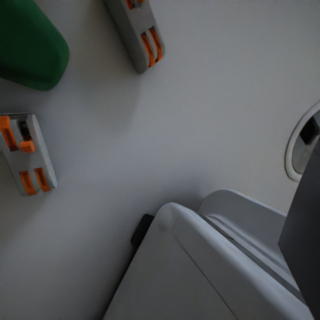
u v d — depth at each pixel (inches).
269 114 6.62
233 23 4.90
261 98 6.20
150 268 4.33
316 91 7.38
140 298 4.22
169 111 4.75
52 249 4.35
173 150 5.17
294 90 6.82
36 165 3.18
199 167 5.83
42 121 3.55
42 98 3.46
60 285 4.71
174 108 4.80
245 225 4.73
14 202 3.73
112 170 4.48
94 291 5.25
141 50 3.49
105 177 4.44
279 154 7.63
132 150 4.57
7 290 4.18
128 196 4.90
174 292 3.50
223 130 5.85
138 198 5.07
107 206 4.69
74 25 3.40
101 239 4.89
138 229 5.21
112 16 3.54
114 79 3.92
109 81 3.89
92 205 4.49
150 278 4.19
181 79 4.65
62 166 3.93
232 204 5.27
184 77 4.68
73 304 5.05
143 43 3.45
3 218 3.74
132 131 4.43
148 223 5.29
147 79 4.25
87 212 4.49
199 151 5.64
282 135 7.33
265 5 5.19
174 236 4.10
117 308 4.79
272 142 7.19
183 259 3.62
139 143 4.61
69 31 3.39
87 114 3.86
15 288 4.24
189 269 3.42
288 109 7.00
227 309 2.68
